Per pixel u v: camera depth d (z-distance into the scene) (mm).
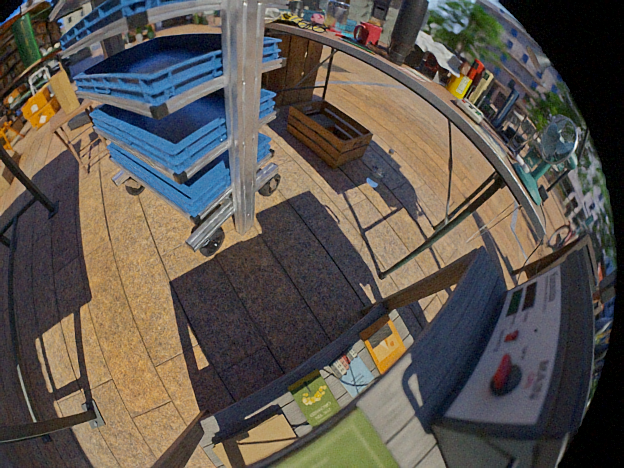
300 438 193
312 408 550
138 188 982
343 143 958
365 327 659
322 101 1144
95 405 628
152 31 3187
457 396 174
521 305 169
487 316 243
